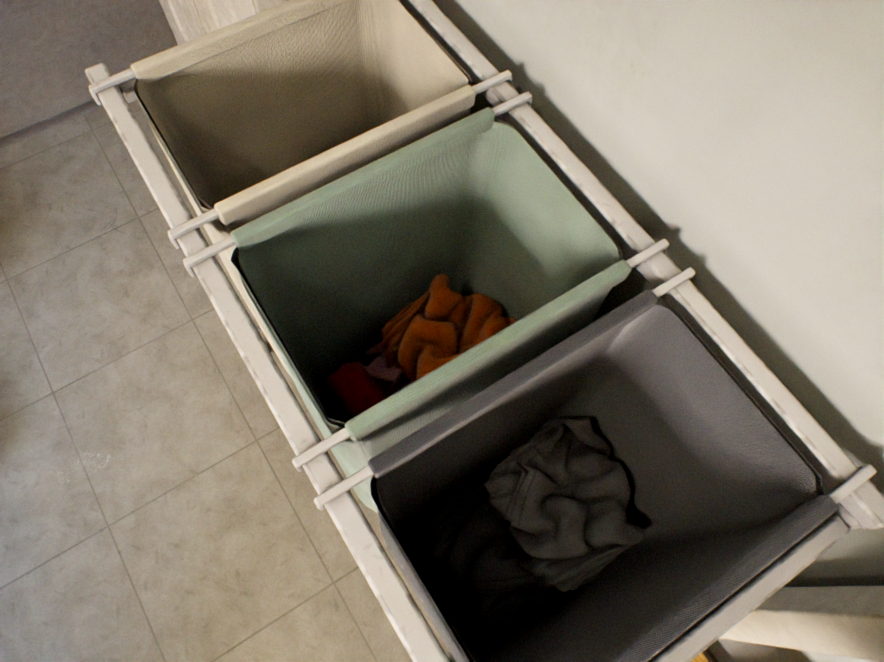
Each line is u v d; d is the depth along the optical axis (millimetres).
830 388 490
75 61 1669
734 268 516
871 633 488
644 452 695
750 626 668
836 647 542
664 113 496
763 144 429
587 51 537
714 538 577
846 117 369
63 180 1509
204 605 1130
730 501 582
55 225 1456
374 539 438
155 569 1153
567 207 576
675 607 423
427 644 411
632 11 470
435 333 763
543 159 595
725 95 436
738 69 416
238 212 548
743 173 457
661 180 539
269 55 684
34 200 1484
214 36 622
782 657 791
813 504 444
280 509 1201
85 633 1108
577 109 591
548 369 485
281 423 471
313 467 458
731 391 499
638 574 644
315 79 751
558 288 676
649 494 739
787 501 492
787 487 493
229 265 666
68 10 1749
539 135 587
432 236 736
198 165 757
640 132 531
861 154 372
